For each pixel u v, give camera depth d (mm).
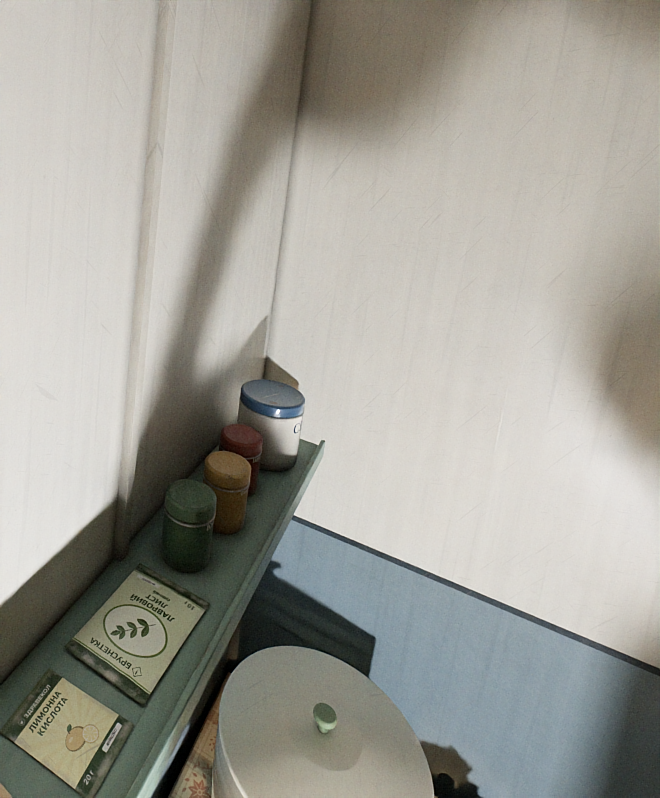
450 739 1031
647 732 875
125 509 659
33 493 513
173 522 658
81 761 453
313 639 1151
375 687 986
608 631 887
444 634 1016
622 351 839
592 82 823
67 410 539
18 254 443
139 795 428
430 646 1031
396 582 1051
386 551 1054
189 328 768
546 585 924
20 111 419
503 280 909
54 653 547
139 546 699
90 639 561
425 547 1017
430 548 1013
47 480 529
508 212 895
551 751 947
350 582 1097
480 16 886
